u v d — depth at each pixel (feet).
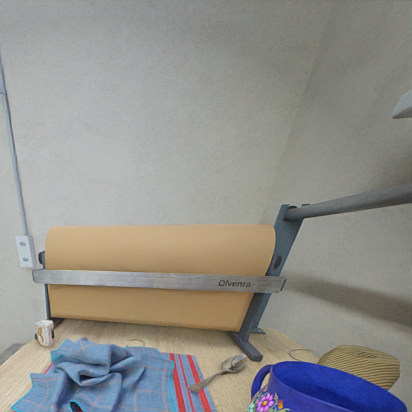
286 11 2.062
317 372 0.788
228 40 2.216
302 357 1.641
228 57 2.271
